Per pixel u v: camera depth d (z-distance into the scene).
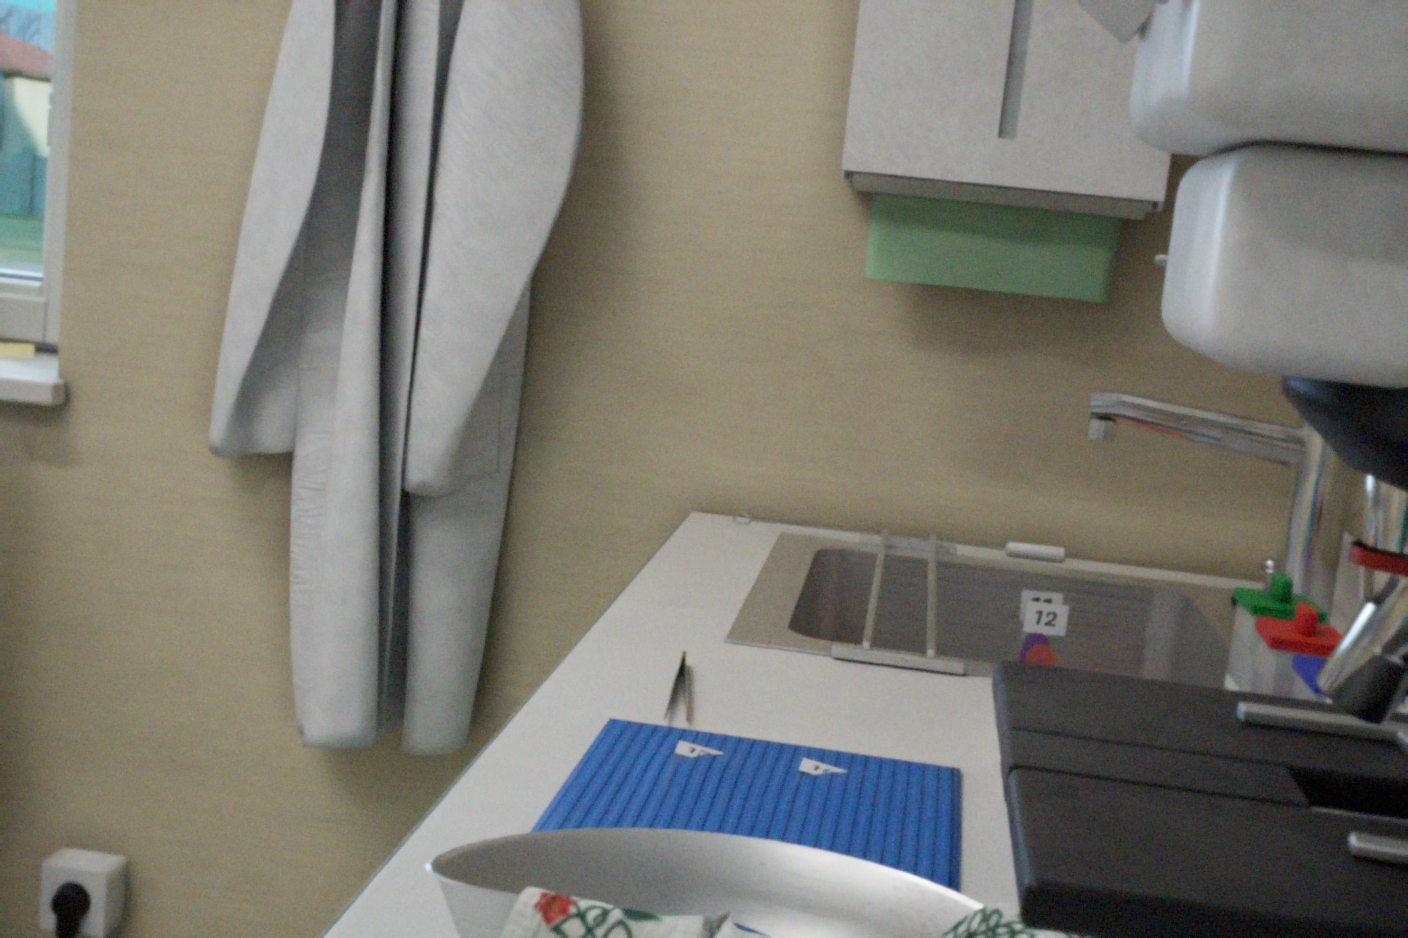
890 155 1.571
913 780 0.961
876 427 1.729
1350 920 0.260
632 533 1.774
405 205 1.675
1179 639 1.582
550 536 1.785
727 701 1.089
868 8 1.557
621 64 1.715
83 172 1.799
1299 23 0.266
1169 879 0.269
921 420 1.722
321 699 1.660
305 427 1.750
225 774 1.864
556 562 1.788
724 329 1.735
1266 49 0.267
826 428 1.735
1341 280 0.282
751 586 1.429
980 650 1.625
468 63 1.636
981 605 1.621
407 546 1.760
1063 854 0.275
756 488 1.752
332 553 1.662
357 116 1.723
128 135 1.788
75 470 1.841
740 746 0.989
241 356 1.720
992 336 1.703
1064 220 1.617
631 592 1.362
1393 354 0.283
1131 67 1.535
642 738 0.985
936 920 0.690
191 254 1.796
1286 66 0.267
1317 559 1.374
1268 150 0.283
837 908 0.712
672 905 0.719
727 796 0.898
